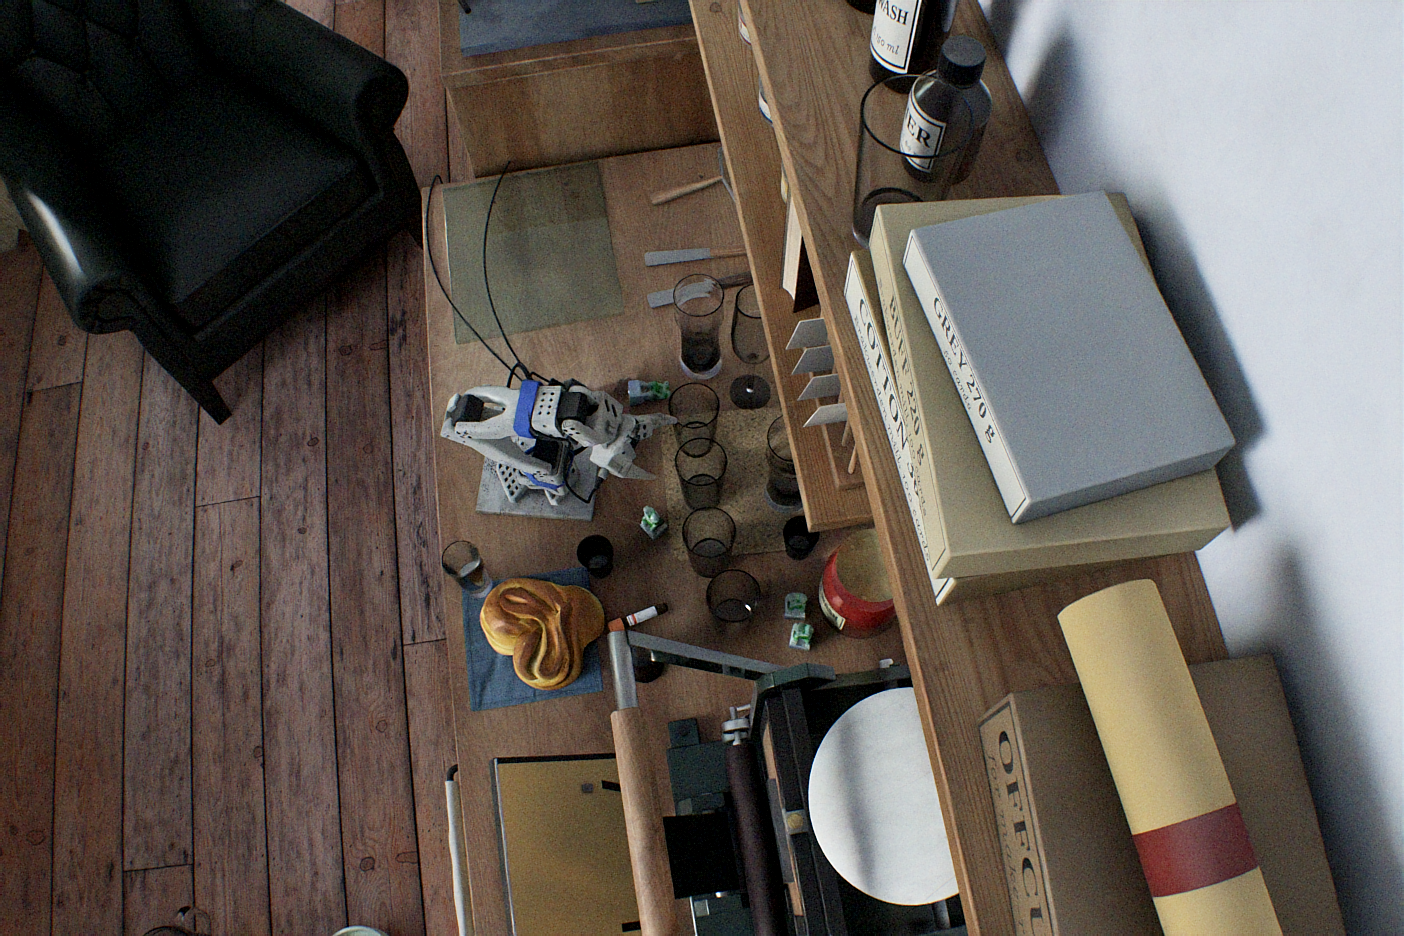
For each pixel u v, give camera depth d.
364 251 2.302
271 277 2.142
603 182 1.571
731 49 1.146
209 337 2.104
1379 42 0.351
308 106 2.094
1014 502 0.474
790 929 1.130
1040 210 0.520
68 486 2.265
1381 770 0.416
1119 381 0.480
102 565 2.187
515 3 1.434
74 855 1.937
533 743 1.239
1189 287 0.526
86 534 2.217
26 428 2.329
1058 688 0.466
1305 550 0.457
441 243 1.532
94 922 1.885
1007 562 0.498
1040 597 0.555
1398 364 0.375
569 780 1.023
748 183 1.068
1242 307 0.479
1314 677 0.461
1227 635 0.540
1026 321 0.493
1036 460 0.464
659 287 1.493
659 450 1.390
